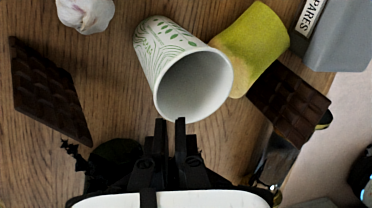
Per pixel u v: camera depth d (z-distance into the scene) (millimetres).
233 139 555
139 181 190
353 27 413
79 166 371
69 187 475
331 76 560
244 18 389
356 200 2763
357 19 408
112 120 439
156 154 206
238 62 379
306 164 2168
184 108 351
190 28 407
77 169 371
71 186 475
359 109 2046
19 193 447
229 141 554
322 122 479
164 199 168
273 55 394
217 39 390
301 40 447
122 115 440
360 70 464
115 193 189
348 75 1823
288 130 435
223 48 380
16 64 294
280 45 390
